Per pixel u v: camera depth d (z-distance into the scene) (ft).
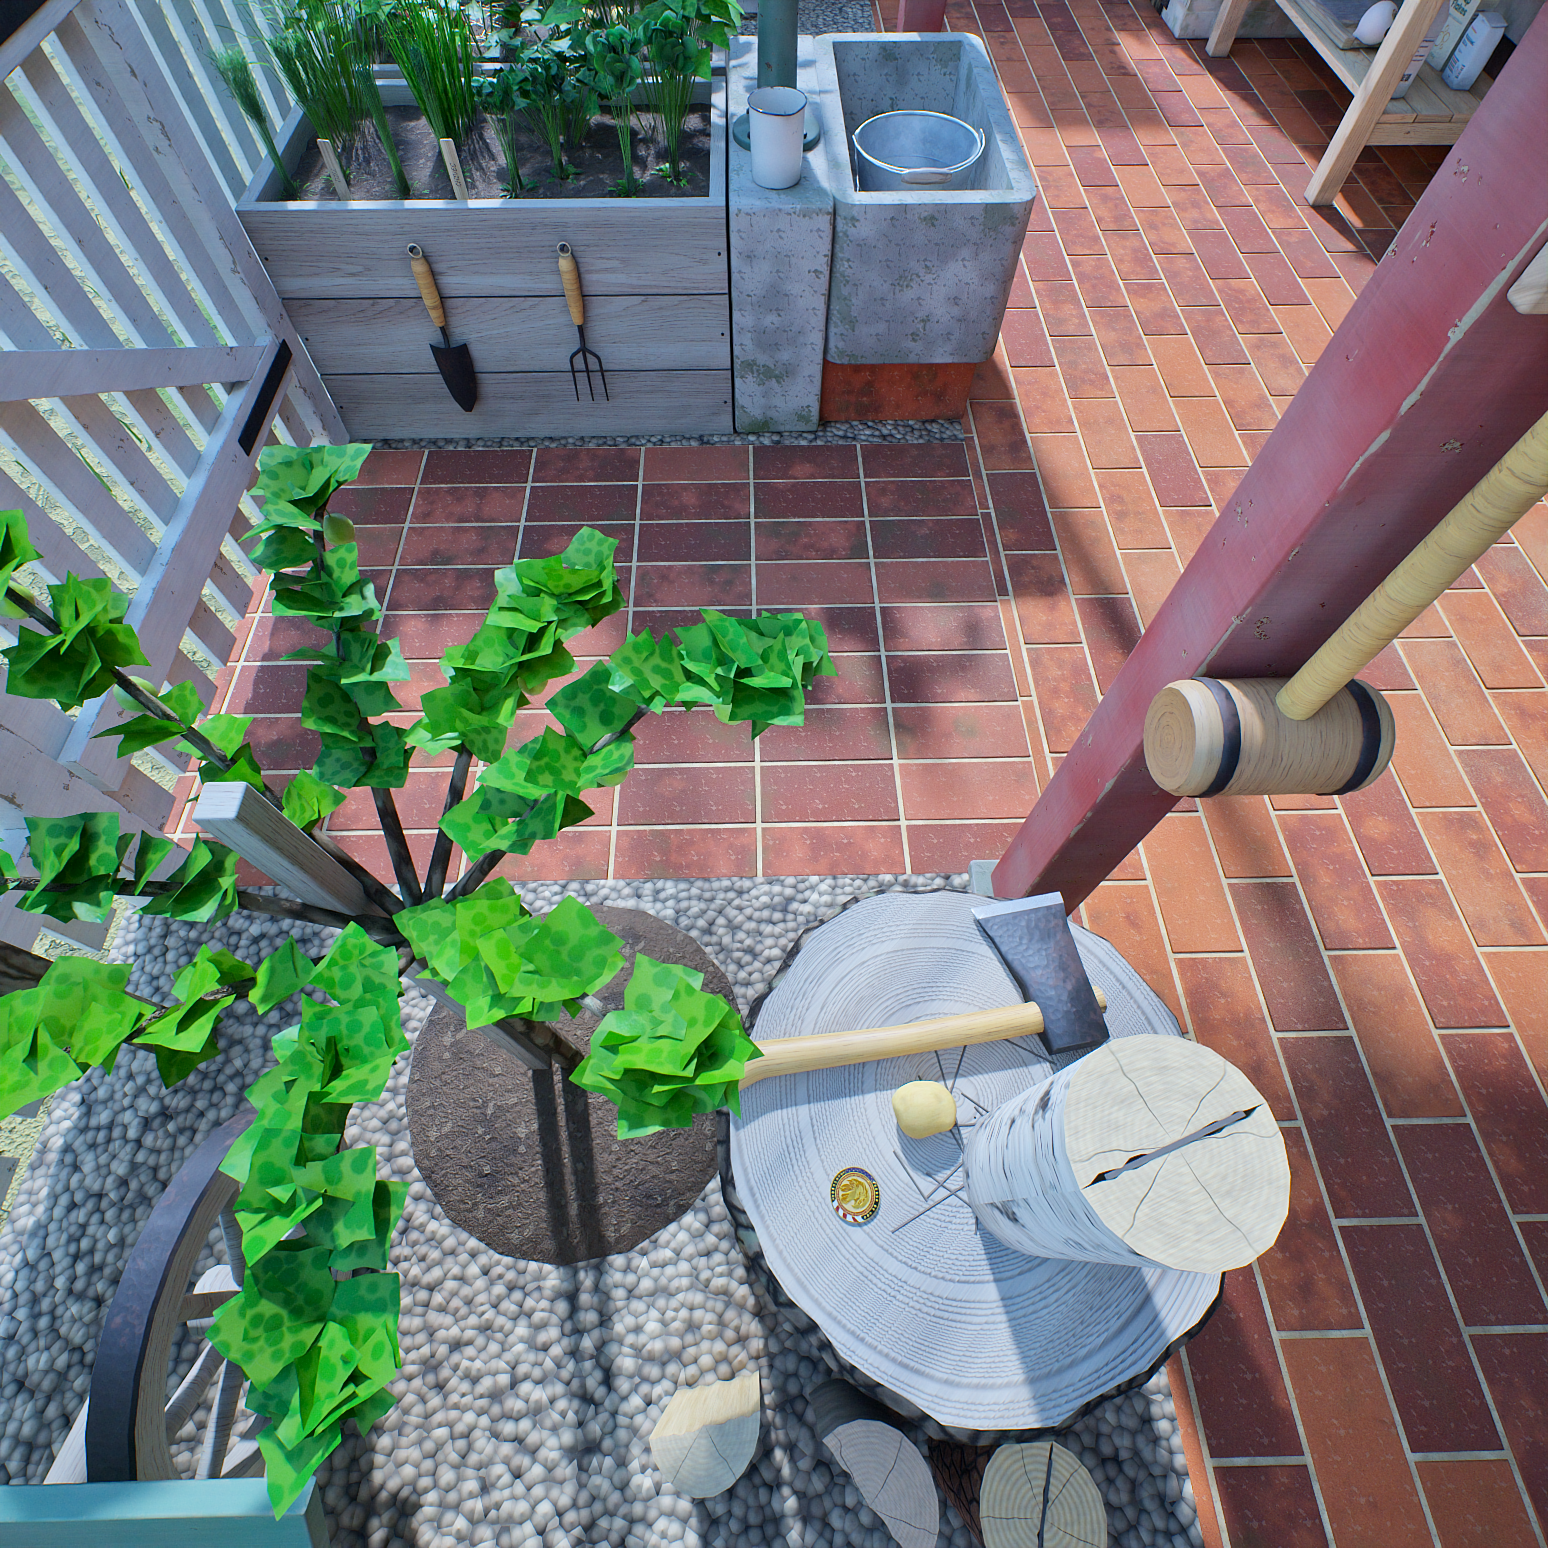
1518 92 1.238
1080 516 5.489
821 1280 2.040
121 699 1.649
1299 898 4.146
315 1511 1.684
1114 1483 3.011
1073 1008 2.275
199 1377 2.476
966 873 4.211
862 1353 1.966
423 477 5.678
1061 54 9.057
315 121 4.683
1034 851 3.430
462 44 4.867
